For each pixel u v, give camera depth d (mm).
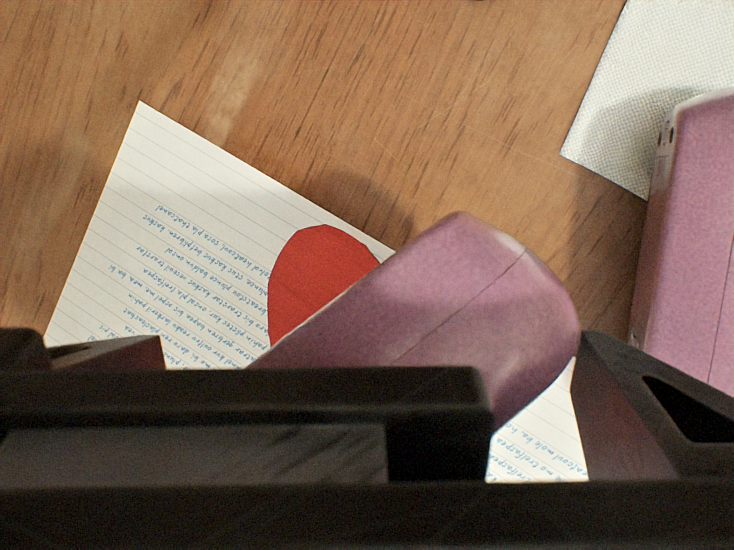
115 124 263
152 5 251
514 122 218
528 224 221
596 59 208
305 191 243
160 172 259
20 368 71
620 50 204
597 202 213
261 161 247
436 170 227
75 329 282
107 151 266
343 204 239
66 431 62
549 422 226
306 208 243
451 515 50
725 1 194
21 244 286
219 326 260
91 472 57
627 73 205
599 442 114
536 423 228
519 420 229
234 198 251
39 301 287
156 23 252
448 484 53
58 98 270
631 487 53
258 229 250
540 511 50
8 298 292
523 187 220
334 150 237
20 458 59
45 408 62
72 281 279
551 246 219
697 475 86
